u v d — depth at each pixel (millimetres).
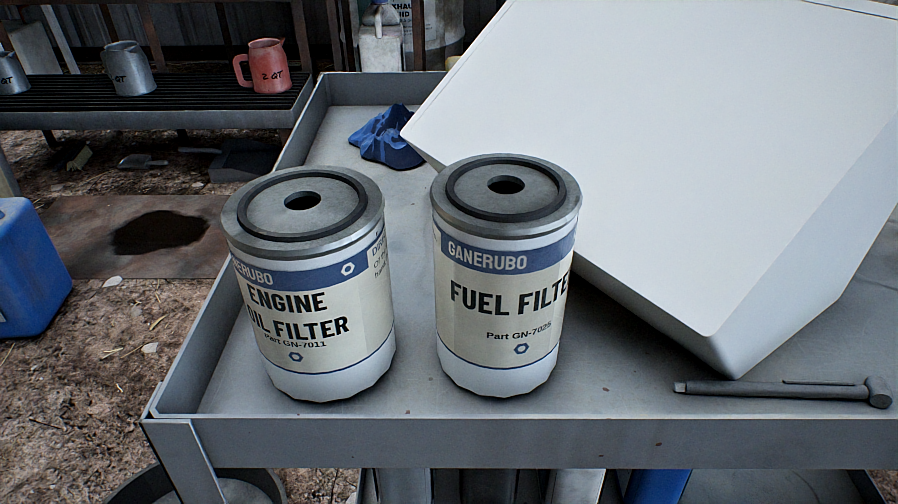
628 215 384
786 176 341
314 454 349
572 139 434
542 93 469
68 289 1708
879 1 1961
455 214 316
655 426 329
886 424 326
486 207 320
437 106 529
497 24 534
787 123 354
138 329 1609
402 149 649
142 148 2498
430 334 444
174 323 1626
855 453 342
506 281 323
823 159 334
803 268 366
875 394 379
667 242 362
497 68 509
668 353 425
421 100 793
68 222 2039
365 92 787
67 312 1669
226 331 441
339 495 1207
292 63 3062
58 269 1663
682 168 378
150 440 338
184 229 1992
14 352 1546
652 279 357
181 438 336
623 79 433
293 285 321
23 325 1545
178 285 1759
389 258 521
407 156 649
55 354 1538
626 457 347
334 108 792
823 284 416
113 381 1461
